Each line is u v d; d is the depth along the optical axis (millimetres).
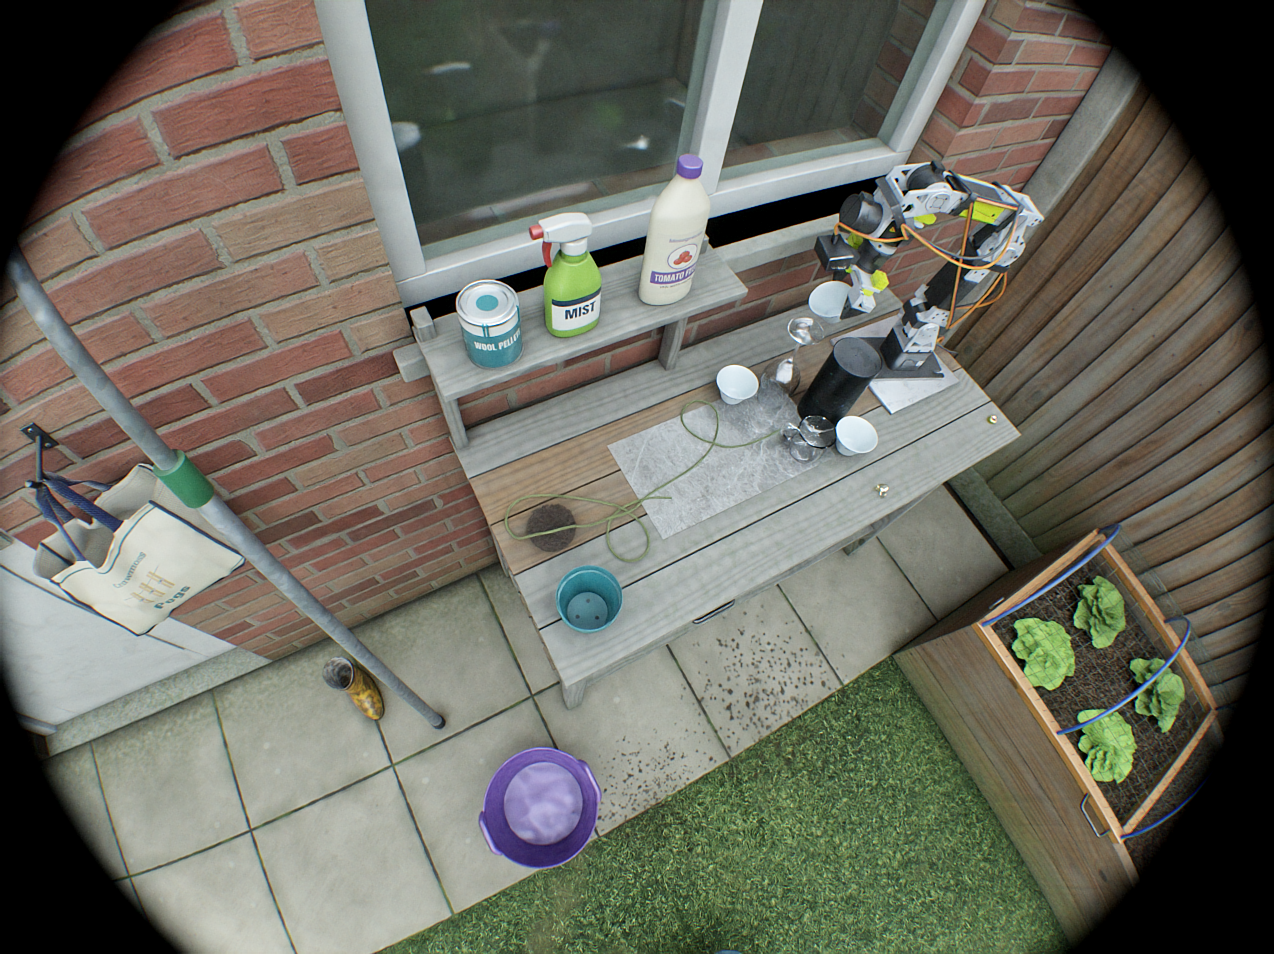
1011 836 1602
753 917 1482
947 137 1155
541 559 1046
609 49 2110
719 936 1453
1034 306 1634
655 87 2297
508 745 1647
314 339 810
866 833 1608
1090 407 1590
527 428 1176
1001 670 1431
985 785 1646
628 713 1721
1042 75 1078
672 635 1620
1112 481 1610
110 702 1550
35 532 790
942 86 1099
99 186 489
